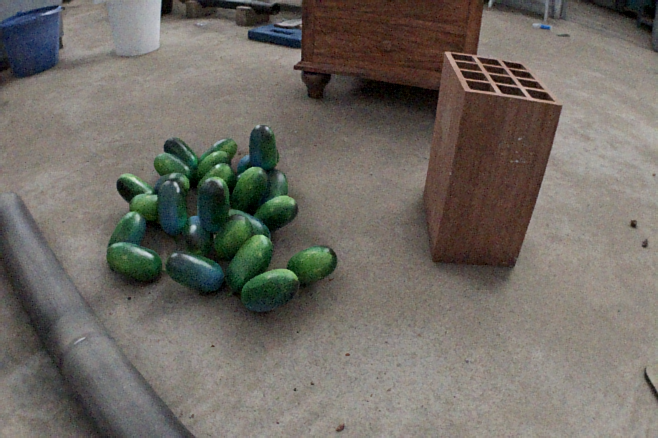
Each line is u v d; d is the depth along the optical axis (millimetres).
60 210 856
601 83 1768
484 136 644
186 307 674
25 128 1182
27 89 1468
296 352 619
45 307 534
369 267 766
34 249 623
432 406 550
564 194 979
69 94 1394
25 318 617
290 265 704
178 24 2179
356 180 984
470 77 693
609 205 951
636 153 1201
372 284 733
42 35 1543
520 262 784
